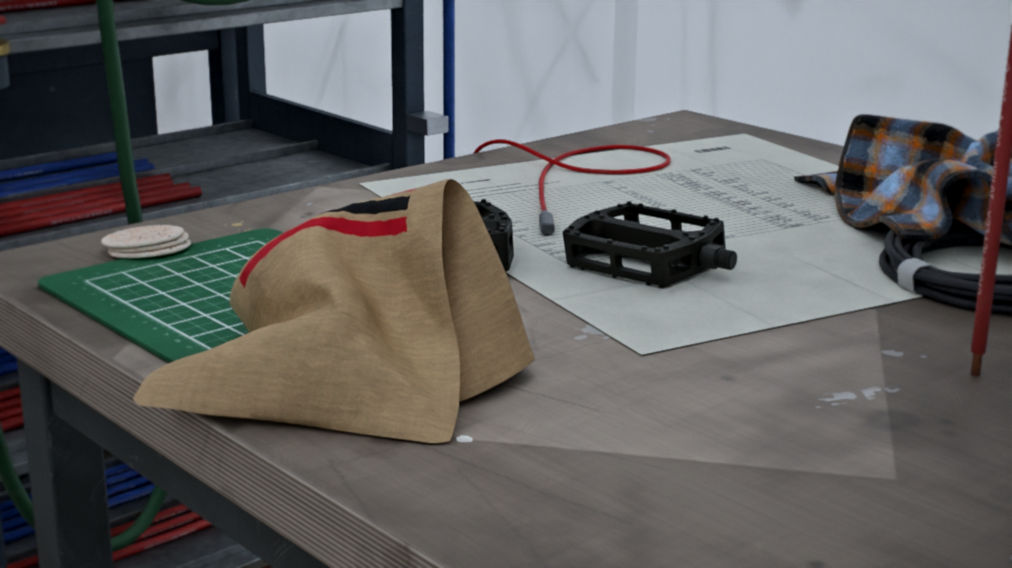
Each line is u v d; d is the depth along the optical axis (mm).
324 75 2512
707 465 691
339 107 2498
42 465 995
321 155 1872
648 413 747
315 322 727
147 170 1746
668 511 648
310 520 677
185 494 850
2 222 1551
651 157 1239
